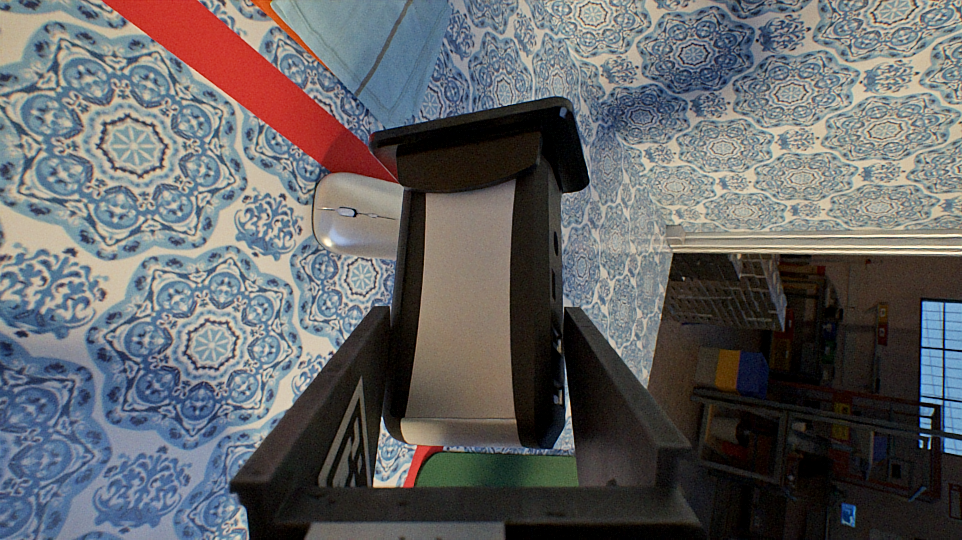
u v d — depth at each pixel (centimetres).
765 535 634.2
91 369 24.5
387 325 13.2
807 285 728.7
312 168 33.6
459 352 12.7
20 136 22.1
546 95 56.9
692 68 57.9
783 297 264.3
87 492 24.6
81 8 23.6
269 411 32.0
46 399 23.2
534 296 12.4
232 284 29.7
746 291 235.7
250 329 30.7
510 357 12.2
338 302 35.8
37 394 22.9
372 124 37.4
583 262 66.1
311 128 33.4
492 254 13.3
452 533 5.6
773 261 231.0
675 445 6.5
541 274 12.7
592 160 66.9
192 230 27.8
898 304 665.9
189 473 28.3
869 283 694.4
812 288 723.4
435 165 14.4
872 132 58.9
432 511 6.0
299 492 6.4
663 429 6.9
